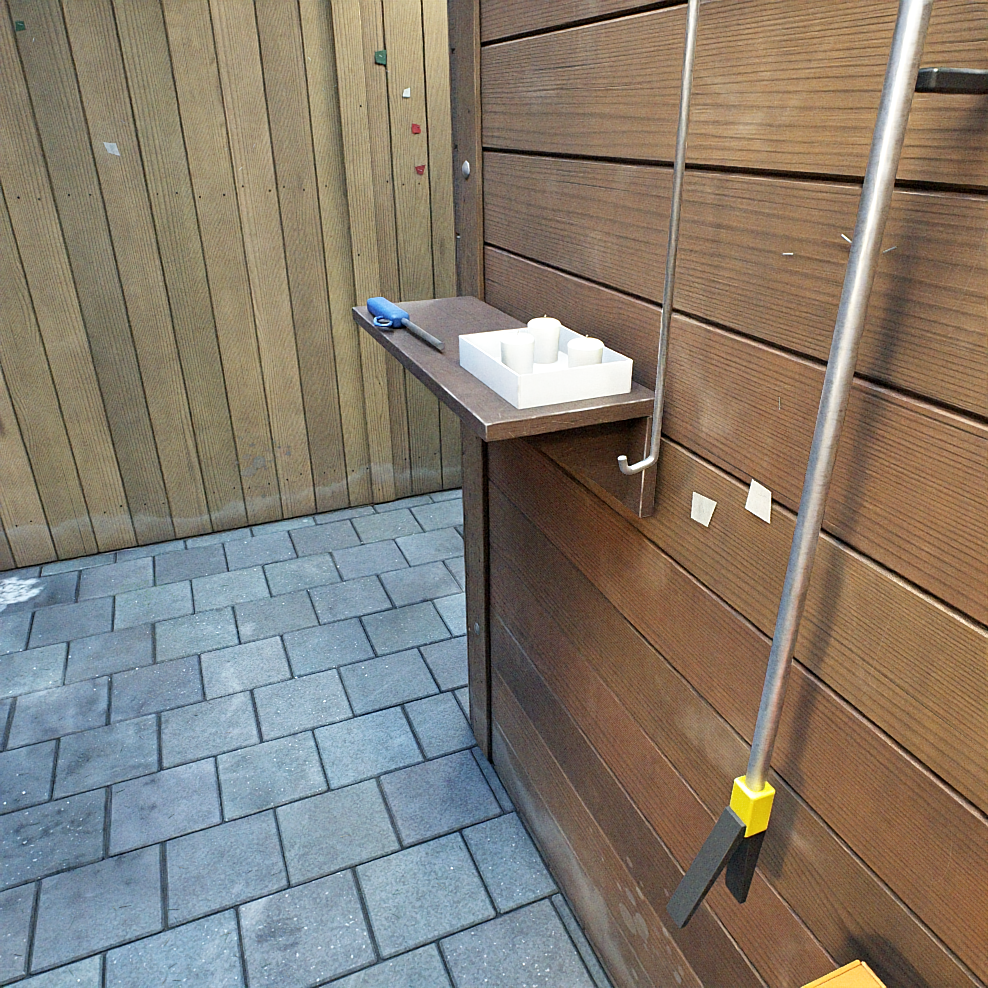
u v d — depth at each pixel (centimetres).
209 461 253.8
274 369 249.9
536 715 137.7
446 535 261.4
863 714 64.9
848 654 64.6
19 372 222.6
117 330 227.9
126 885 143.1
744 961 88.0
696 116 70.3
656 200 78.3
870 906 67.5
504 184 111.3
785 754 74.6
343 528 266.8
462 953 130.9
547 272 103.5
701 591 83.0
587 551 107.0
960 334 50.4
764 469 70.3
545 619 126.0
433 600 226.4
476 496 143.7
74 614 222.0
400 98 231.8
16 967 129.5
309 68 219.7
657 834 103.0
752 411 70.4
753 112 63.7
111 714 184.5
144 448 244.3
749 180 65.7
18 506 237.0
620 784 110.8
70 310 221.3
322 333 251.0
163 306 230.0
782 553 70.0
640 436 83.3
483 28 108.5
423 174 243.1
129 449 242.7
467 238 125.1
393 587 233.0
